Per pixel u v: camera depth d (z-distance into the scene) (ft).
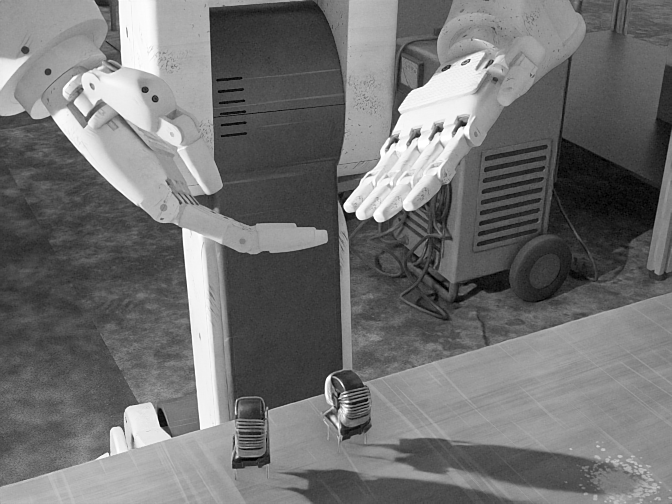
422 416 1.928
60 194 9.876
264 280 2.699
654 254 8.385
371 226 9.326
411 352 7.379
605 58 11.824
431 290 8.223
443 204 7.575
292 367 2.821
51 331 7.561
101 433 6.448
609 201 9.916
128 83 1.566
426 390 2.007
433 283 8.191
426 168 2.067
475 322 7.778
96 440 6.382
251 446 1.682
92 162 1.696
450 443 1.854
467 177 7.297
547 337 2.195
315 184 2.660
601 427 1.903
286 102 2.496
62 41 1.724
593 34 12.834
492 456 1.821
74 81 1.652
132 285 8.224
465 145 2.101
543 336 2.199
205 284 2.675
